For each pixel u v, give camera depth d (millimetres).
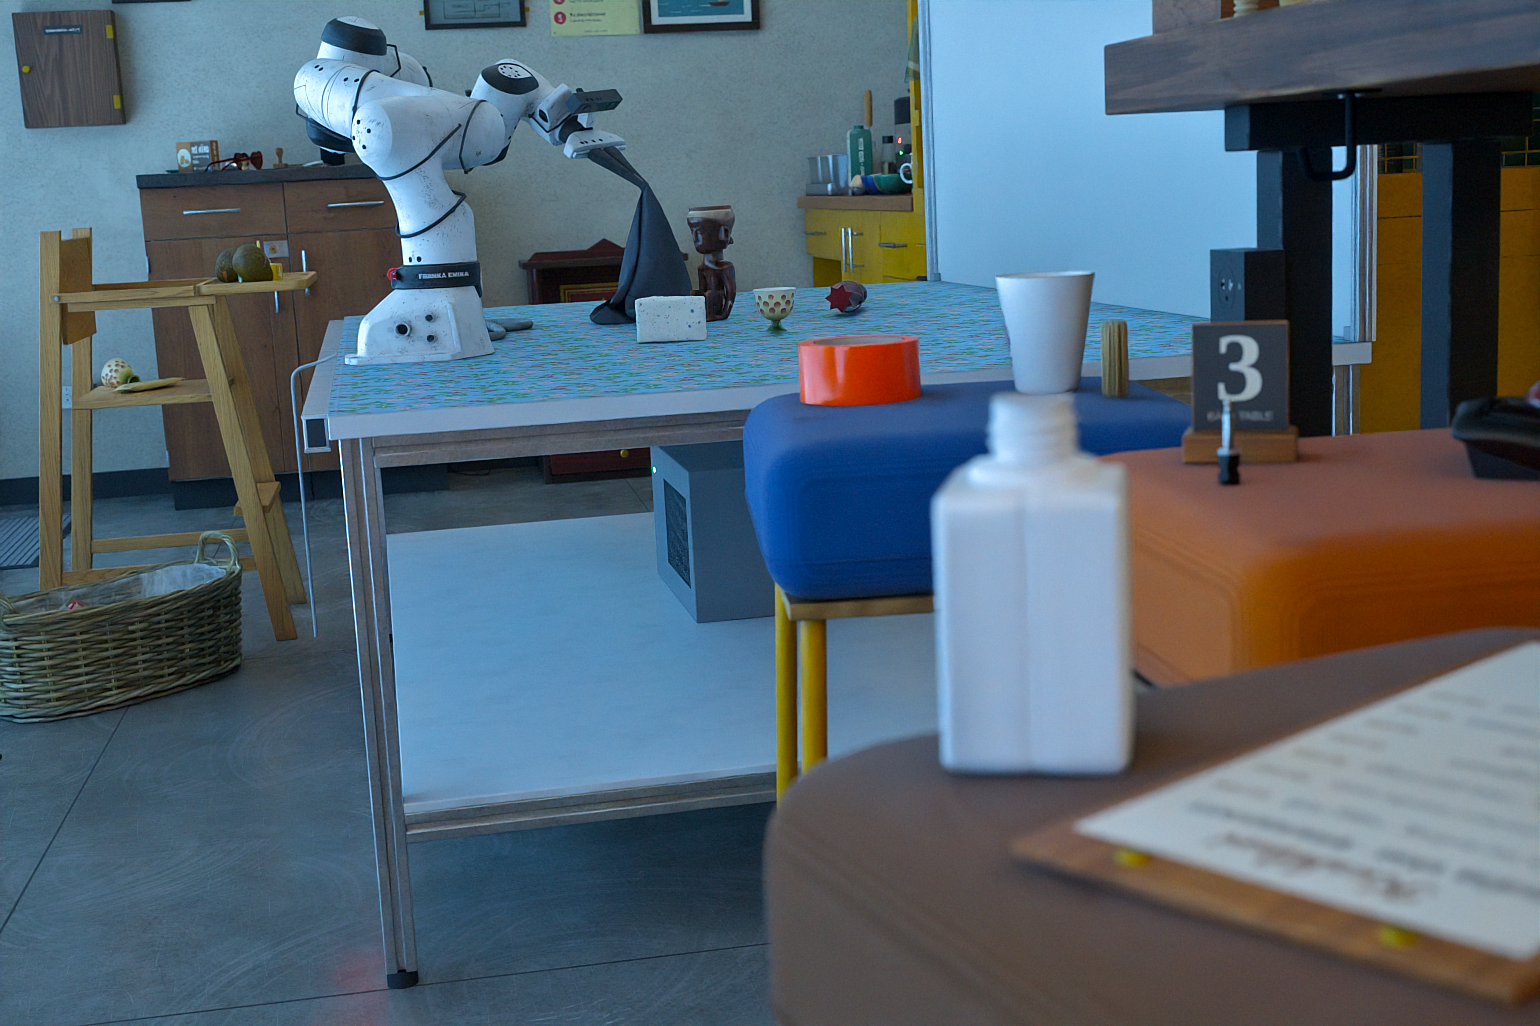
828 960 607
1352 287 2392
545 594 3366
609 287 6474
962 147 3958
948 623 596
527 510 5650
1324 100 1632
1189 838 527
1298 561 960
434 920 2485
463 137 2785
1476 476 1090
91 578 4031
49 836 2898
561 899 2536
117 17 6076
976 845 557
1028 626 591
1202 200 2845
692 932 2403
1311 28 1357
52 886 2681
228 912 2549
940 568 594
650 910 2482
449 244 2796
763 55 6468
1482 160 1656
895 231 5299
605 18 6349
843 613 1437
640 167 6453
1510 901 472
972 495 590
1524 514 996
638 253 3369
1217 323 1194
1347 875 494
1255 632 963
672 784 2305
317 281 5873
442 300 2794
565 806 2282
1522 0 1099
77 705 3563
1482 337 1684
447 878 2636
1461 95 1644
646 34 6385
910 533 1414
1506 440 1073
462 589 3444
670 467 3224
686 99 6444
